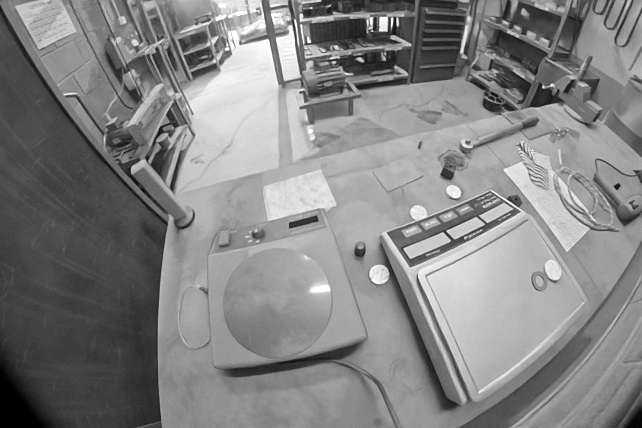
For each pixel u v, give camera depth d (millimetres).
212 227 503
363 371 275
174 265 431
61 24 738
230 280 333
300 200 543
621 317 177
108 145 1172
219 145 2071
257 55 3836
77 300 208
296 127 2164
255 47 4250
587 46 1276
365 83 2485
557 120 729
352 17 1898
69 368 136
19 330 94
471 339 235
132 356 264
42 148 206
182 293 387
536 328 219
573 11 1212
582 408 97
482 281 291
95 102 1138
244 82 3022
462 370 206
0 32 106
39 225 180
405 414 231
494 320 246
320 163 629
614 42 959
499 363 201
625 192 437
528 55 2020
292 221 442
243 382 276
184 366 283
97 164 344
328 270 347
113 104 1351
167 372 268
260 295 317
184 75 3313
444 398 239
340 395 264
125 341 267
